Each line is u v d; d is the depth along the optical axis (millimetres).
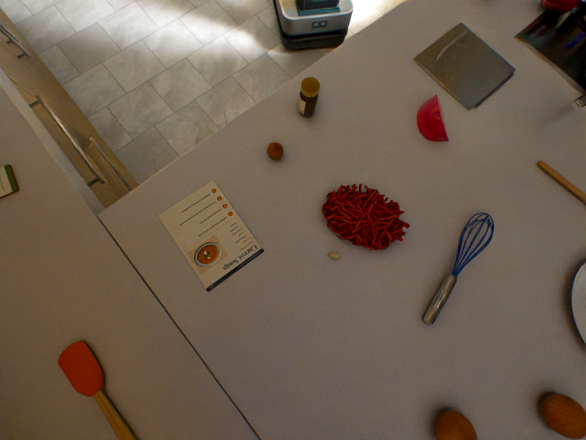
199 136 1674
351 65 743
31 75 1098
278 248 611
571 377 578
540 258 639
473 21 805
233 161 656
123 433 502
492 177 683
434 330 587
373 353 569
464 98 729
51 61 1745
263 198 638
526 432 548
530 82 762
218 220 617
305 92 607
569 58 787
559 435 550
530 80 763
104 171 1017
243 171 651
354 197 601
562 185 689
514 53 784
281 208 634
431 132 678
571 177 696
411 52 765
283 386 545
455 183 674
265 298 584
